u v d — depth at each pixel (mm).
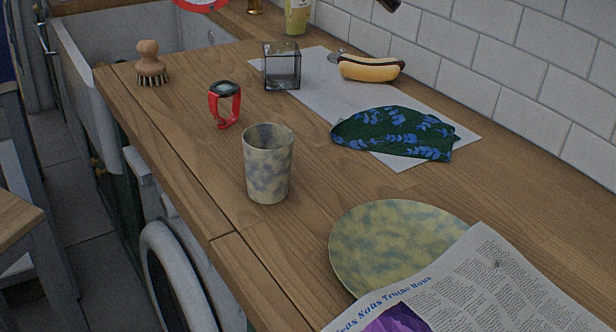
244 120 878
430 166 783
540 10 768
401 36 1060
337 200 697
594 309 541
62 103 2230
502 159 811
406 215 657
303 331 511
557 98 790
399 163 781
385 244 618
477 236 613
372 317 506
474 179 758
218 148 797
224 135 832
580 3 698
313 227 647
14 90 1135
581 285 576
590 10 687
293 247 614
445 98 994
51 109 2670
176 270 884
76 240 1837
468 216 682
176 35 1685
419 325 497
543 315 537
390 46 1100
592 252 627
